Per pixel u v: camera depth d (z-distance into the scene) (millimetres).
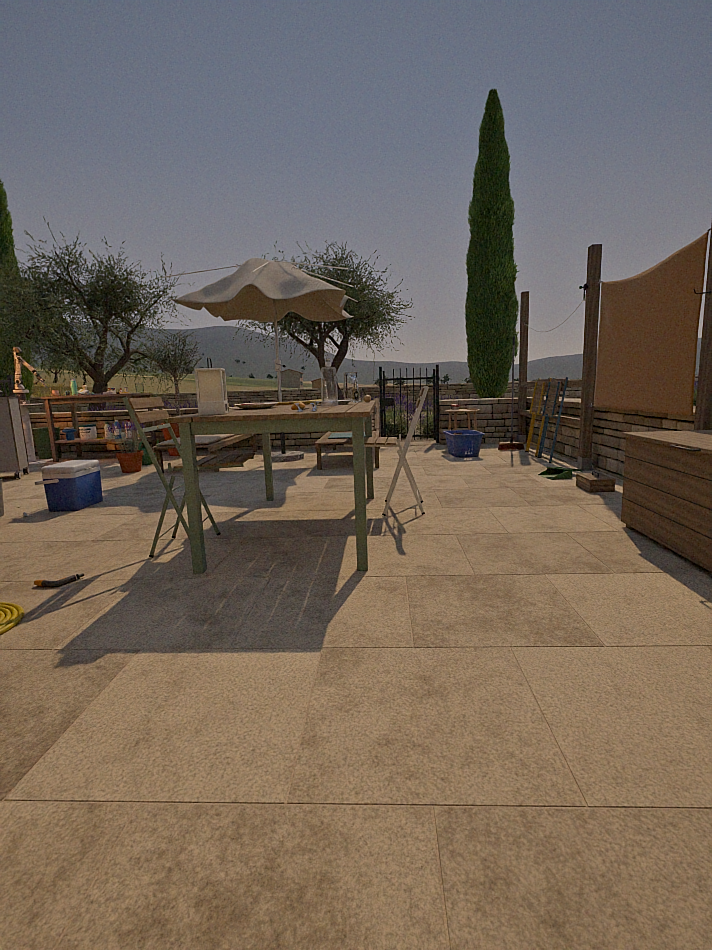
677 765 1074
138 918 798
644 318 3505
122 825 971
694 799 986
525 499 3536
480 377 13268
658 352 3341
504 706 1288
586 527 2819
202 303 5326
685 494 2202
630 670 1428
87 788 1066
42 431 6621
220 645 1647
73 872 879
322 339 10641
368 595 2002
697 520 2122
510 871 854
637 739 1155
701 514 2094
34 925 793
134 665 1544
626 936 748
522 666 1466
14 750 1189
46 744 1206
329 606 1913
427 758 1118
